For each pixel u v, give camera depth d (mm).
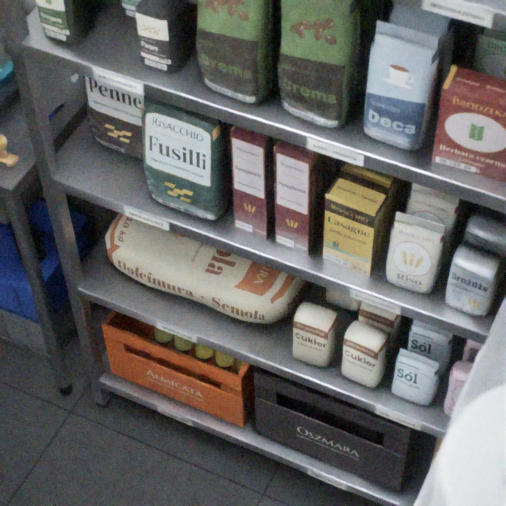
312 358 2574
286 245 2326
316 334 2503
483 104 1810
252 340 2657
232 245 2343
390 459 2742
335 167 2280
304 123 2018
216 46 1977
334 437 2787
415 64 1832
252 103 2054
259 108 2045
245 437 2960
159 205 2410
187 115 2202
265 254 2318
